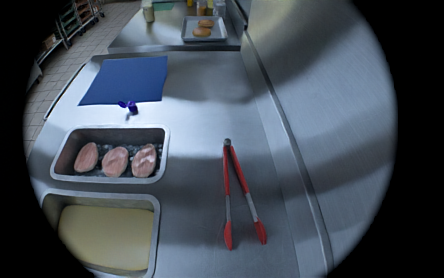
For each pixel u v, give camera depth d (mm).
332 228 223
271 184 385
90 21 3297
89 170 440
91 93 566
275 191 374
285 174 356
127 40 815
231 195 367
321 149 261
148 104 538
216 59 723
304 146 311
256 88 549
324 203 248
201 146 445
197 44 789
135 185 373
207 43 797
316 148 275
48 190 342
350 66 196
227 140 426
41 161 392
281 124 376
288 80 368
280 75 407
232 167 409
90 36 2975
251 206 331
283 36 379
